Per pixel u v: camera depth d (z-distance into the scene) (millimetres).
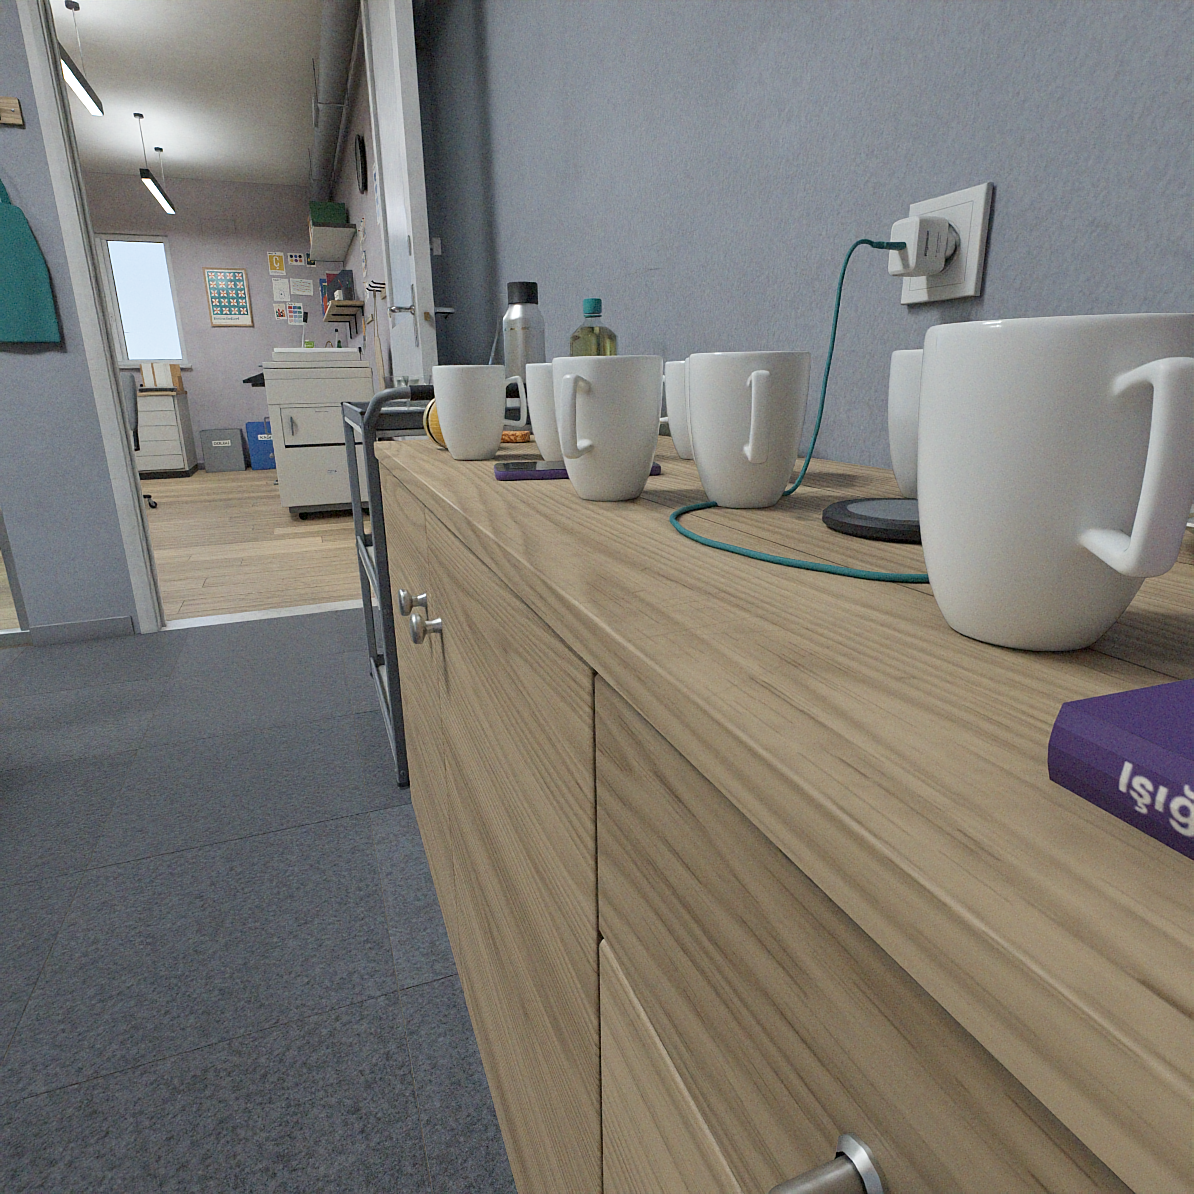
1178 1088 98
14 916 1245
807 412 843
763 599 308
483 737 567
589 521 480
